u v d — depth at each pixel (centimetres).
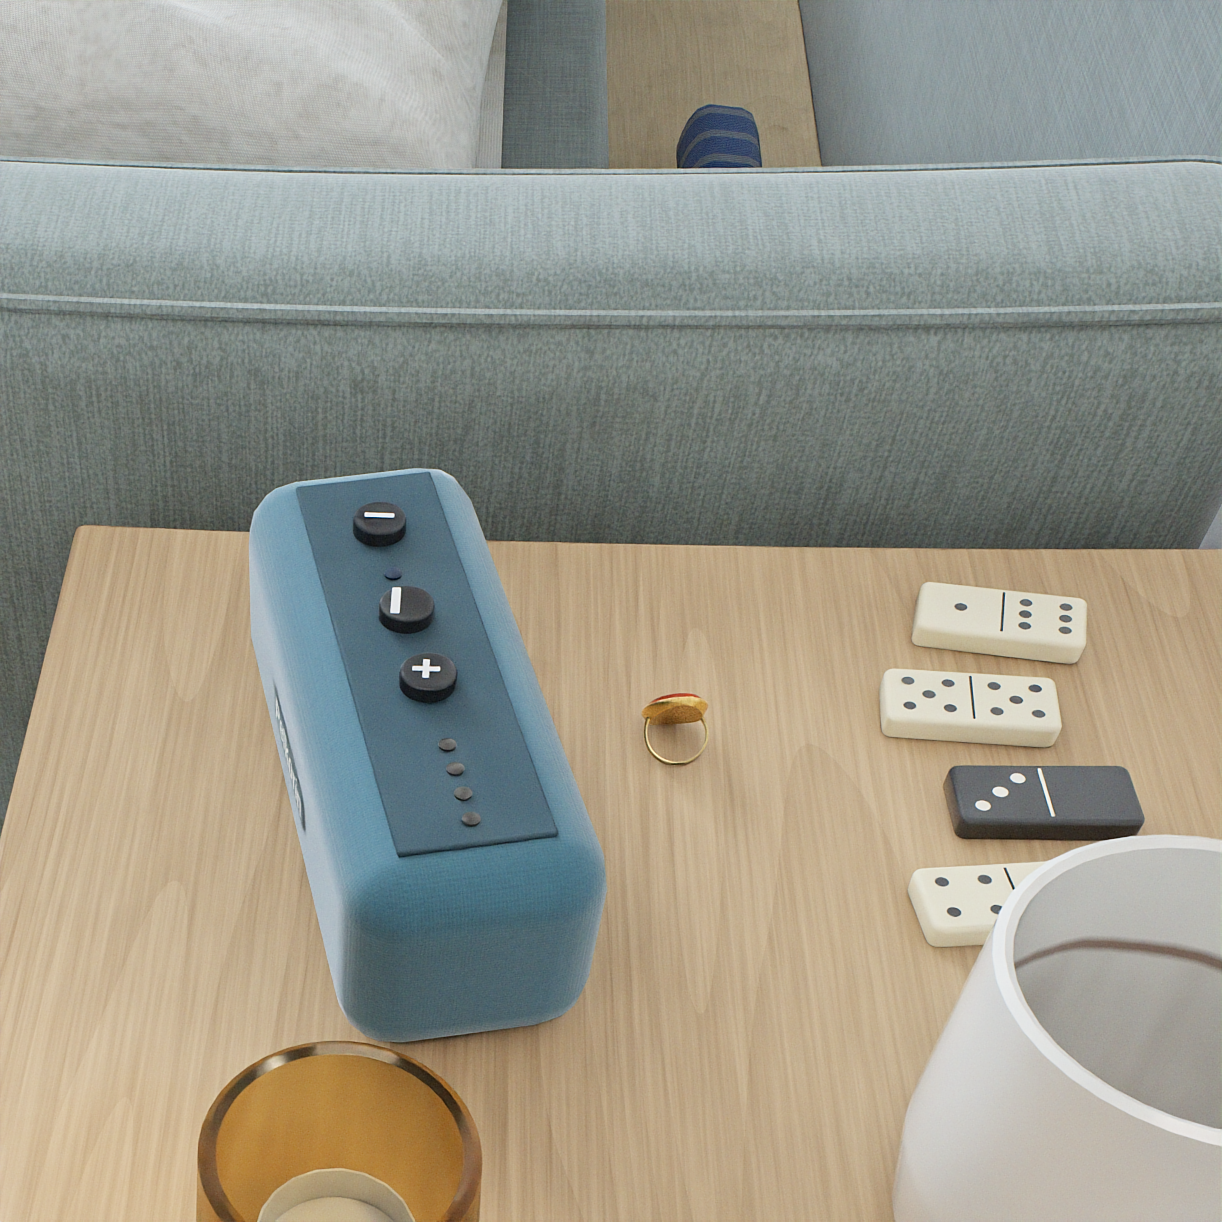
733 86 137.5
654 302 60.2
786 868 51.5
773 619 58.3
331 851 44.8
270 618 50.9
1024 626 56.4
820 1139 45.6
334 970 46.5
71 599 59.9
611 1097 46.6
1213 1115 42.9
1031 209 61.5
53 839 52.9
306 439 63.7
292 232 62.6
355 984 45.4
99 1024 48.5
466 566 50.1
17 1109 46.7
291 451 64.2
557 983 45.6
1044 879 38.1
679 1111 46.2
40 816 53.5
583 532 65.6
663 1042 47.6
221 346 61.7
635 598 59.2
